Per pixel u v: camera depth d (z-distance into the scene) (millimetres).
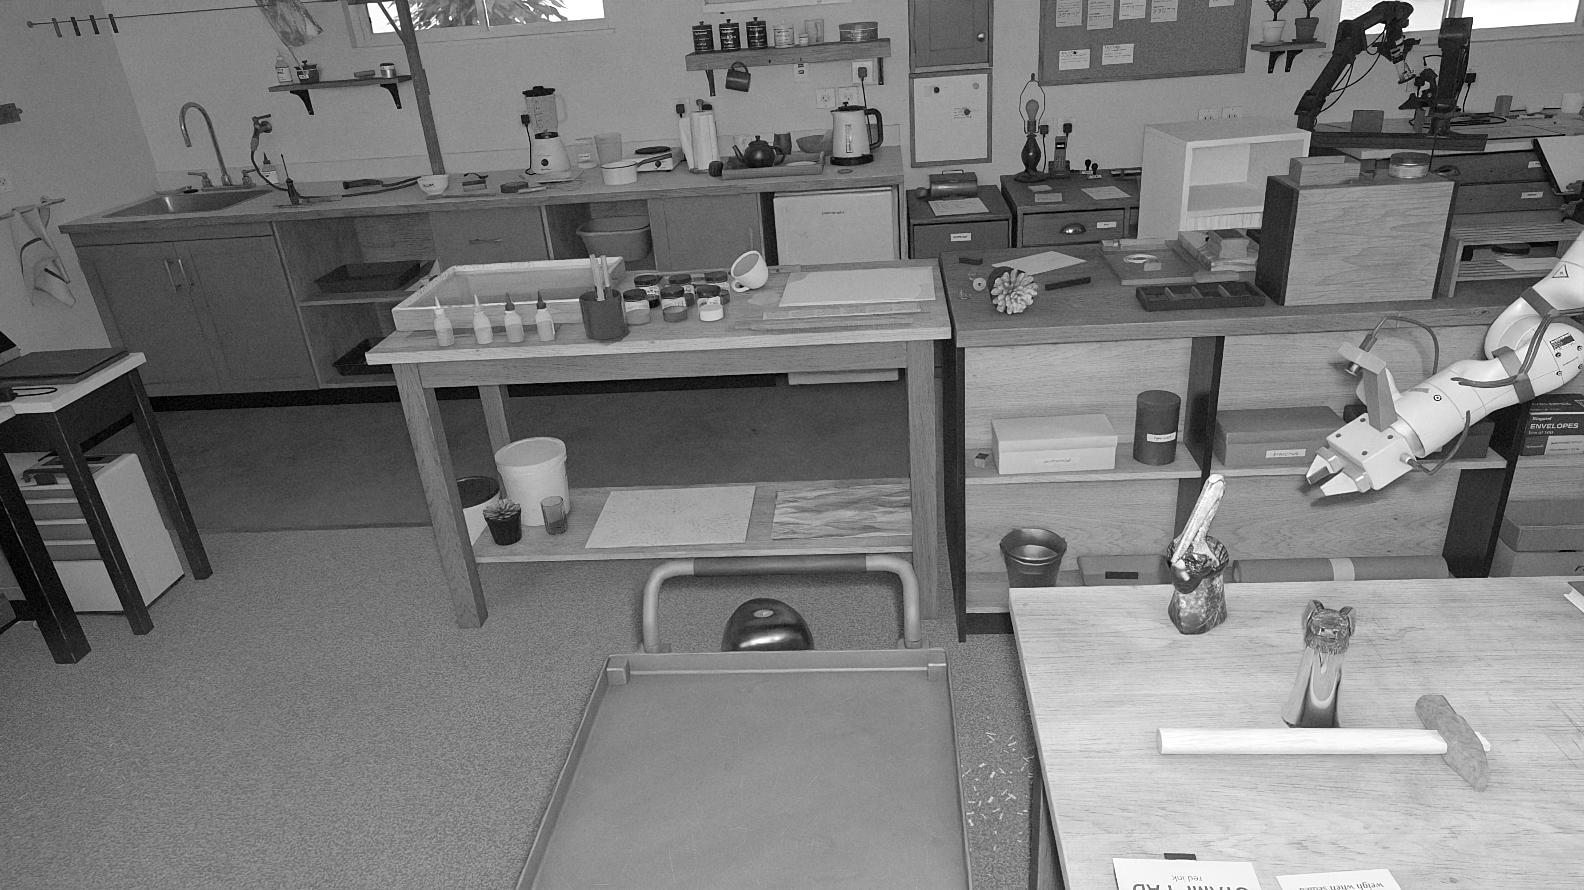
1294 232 2242
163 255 4334
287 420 4525
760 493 3137
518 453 3042
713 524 2972
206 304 4416
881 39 4318
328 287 4477
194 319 4450
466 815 2274
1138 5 4250
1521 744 1048
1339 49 3941
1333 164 2213
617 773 1190
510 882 2094
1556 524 2634
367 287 4466
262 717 2641
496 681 2707
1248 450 2445
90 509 2854
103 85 4547
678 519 3015
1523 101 4318
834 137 4198
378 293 4446
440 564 3284
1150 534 2730
